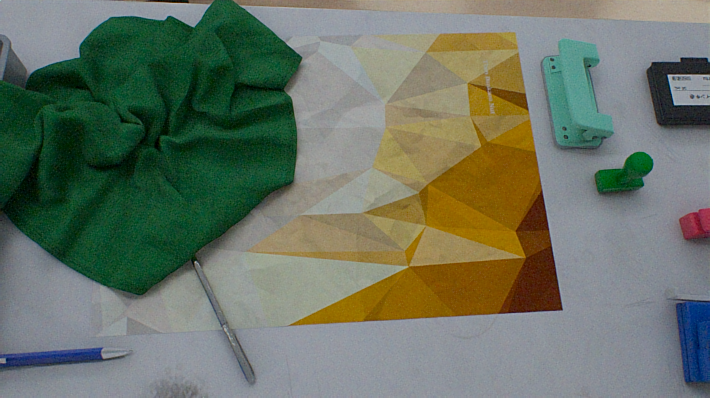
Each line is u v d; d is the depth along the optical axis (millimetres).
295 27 637
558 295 560
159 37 621
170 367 520
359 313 544
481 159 600
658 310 561
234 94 606
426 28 646
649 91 637
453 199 584
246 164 582
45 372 512
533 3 1541
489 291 557
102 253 542
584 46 607
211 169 573
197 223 536
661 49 655
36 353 510
